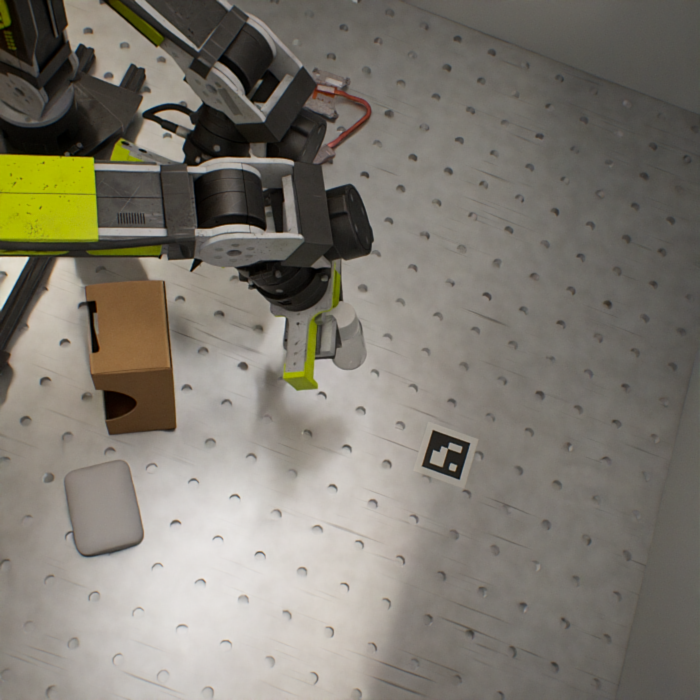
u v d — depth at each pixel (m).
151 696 1.095
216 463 1.189
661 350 1.322
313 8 1.424
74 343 1.214
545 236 1.355
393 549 1.185
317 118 0.975
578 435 1.266
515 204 1.365
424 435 1.237
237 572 1.151
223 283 1.267
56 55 1.111
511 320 1.306
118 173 0.792
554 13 1.373
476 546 1.200
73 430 1.179
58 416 1.182
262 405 1.221
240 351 1.240
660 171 1.415
